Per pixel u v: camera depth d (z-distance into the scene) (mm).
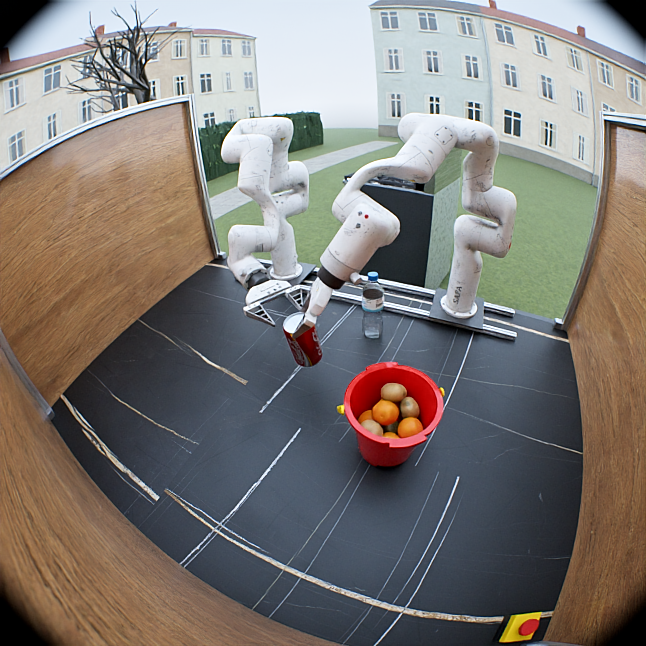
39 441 319
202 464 612
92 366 866
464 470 565
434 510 505
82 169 648
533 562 347
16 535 54
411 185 1745
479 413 674
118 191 828
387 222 500
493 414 665
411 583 388
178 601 195
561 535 370
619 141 356
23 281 552
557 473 499
